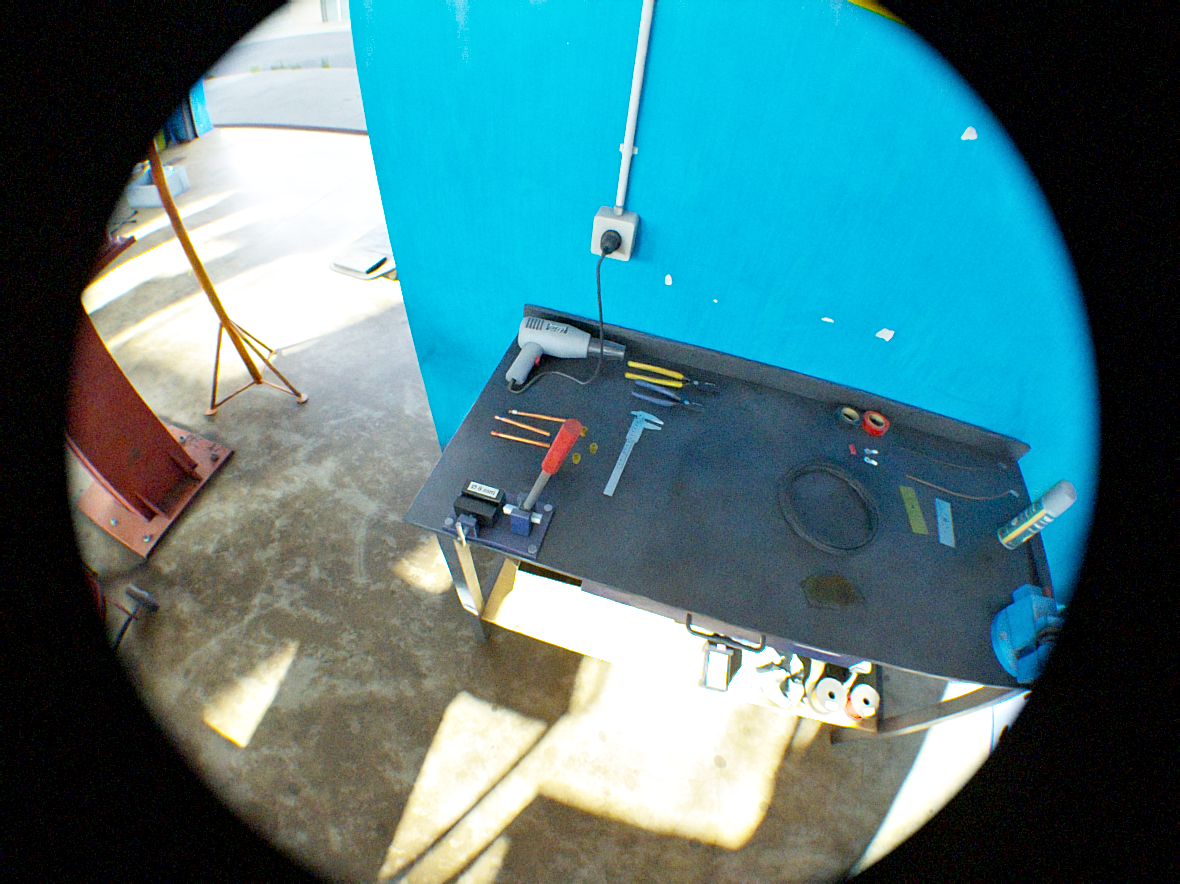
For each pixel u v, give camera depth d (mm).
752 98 674
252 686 1264
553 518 792
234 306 2418
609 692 1376
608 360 1072
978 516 869
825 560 782
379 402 2049
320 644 1376
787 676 1193
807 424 994
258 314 2385
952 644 691
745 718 1349
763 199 788
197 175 3642
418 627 1448
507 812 1144
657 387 1009
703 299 973
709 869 1077
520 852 1082
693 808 1181
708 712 1356
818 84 629
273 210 3184
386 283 2646
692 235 877
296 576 1508
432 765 1200
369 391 2086
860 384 1009
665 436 935
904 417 1006
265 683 1277
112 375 1268
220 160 3871
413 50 746
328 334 2318
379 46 750
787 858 1092
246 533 1584
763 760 1272
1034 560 796
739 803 1193
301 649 1358
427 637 1431
